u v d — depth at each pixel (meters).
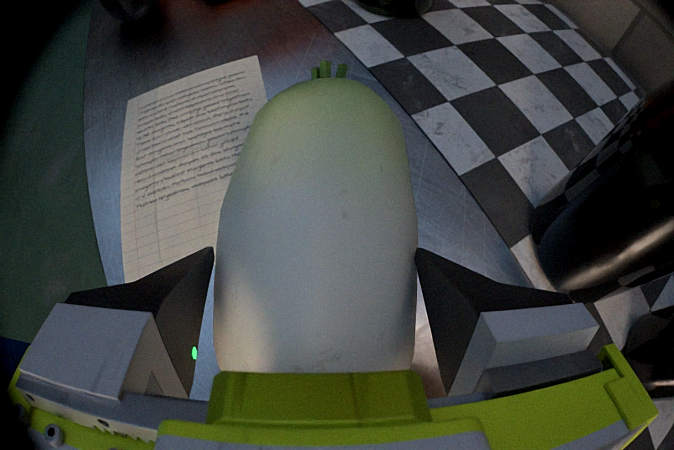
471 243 0.220
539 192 0.237
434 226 0.221
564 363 0.084
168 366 0.082
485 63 0.279
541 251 0.202
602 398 0.073
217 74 0.250
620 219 0.131
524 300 0.097
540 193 0.237
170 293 0.089
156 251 0.199
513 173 0.239
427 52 0.275
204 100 0.240
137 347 0.065
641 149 0.109
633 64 0.329
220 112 0.237
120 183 0.211
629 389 0.073
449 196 0.230
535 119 0.262
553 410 0.072
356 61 0.265
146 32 0.271
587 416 0.069
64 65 1.398
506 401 0.075
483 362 0.084
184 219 0.207
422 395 0.054
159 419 0.053
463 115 0.252
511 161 0.243
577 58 0.313
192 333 0.106
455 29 0.294
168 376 0.081
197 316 0.112
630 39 0.306
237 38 0.268
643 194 0.113
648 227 0.116
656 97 0.099
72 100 1.294
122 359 0.061
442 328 0.114
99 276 1.033
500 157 0.243
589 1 0.325
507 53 0.291
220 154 0.225
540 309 0.089
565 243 0.176
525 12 0.333
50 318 0.064
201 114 0.235
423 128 0.244
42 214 1.074
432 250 0.216
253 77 0.251
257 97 0.244
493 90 0.267
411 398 0.051
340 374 0.053
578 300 0.197
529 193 0.235
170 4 0.291
